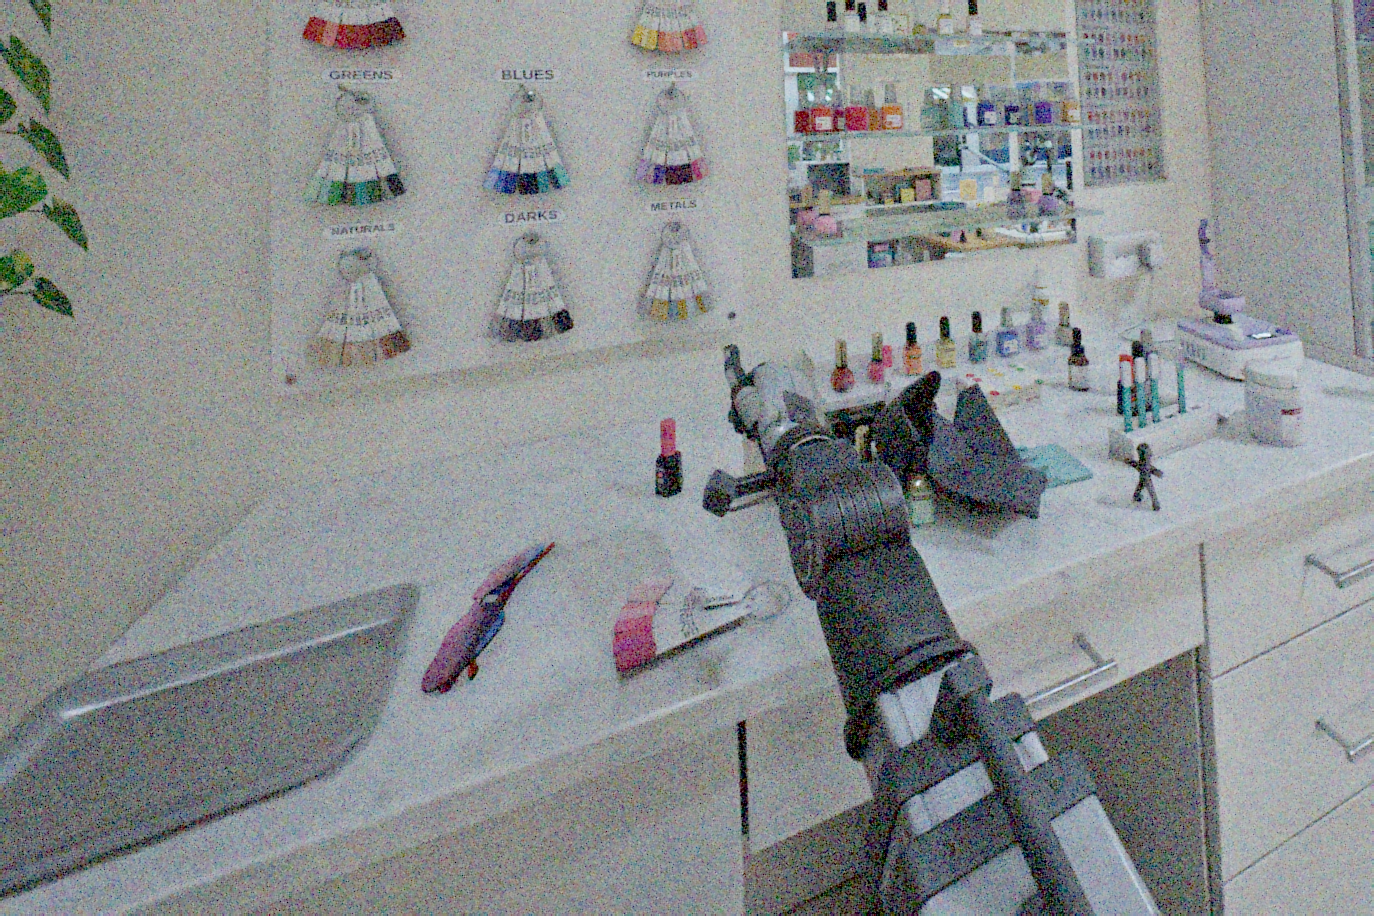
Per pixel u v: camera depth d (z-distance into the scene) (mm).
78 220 583
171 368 691
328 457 738
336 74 742
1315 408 819
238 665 470
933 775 262
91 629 659
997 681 541
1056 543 575
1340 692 701
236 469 707
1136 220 1213
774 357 940
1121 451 711
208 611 532
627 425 849
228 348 709
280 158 719
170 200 697
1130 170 1208
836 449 458
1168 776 685
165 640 501
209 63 714
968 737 276
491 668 462
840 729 488
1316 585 695
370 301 726
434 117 777
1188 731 657
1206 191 1286
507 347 795
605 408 851
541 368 825
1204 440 746
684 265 860
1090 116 1178
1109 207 1190
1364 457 702
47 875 336
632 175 859
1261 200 1187
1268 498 642
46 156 552
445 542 612
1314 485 669
